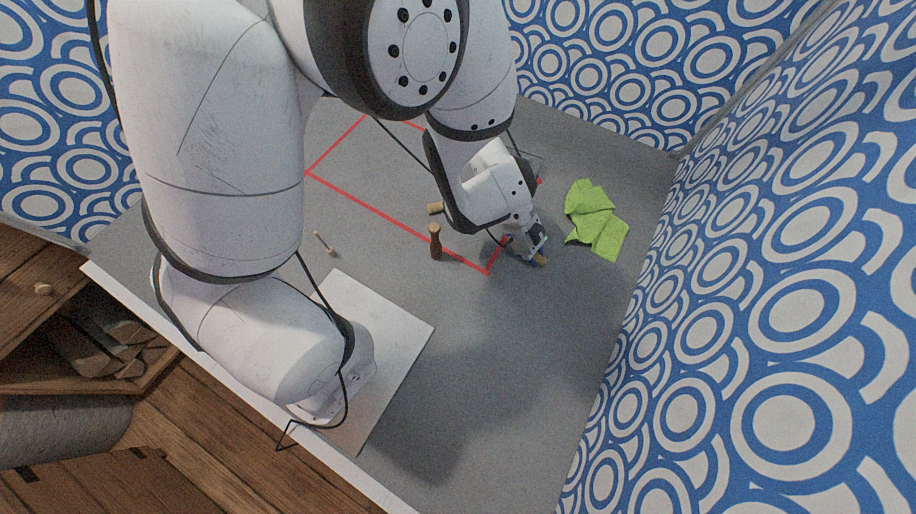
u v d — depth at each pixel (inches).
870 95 14.06
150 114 6.40
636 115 34.29
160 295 11.74
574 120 37.89
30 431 36.51
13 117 22.60
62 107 24.52
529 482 22.22
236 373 11.16
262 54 6.76
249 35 6.49
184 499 40.11
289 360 10.99
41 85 23.04
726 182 22.70
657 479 14.40
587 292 28.42
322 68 6.75
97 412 44.02
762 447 10.70
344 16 5.62
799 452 9.57
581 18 29.64
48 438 38.18
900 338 8.64
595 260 29.81
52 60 22.92
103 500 33.45
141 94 6.22
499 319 27.28
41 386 35.81
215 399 49.81
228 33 6.18
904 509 6.96
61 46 22.98
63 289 32.98
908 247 9.59
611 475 17.74
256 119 7.19
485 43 10.11
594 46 30.99
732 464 11.40
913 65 12.67
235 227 8.45
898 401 8.01
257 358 10.89
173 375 51.28
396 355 25.53
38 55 22.24
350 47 5.97
